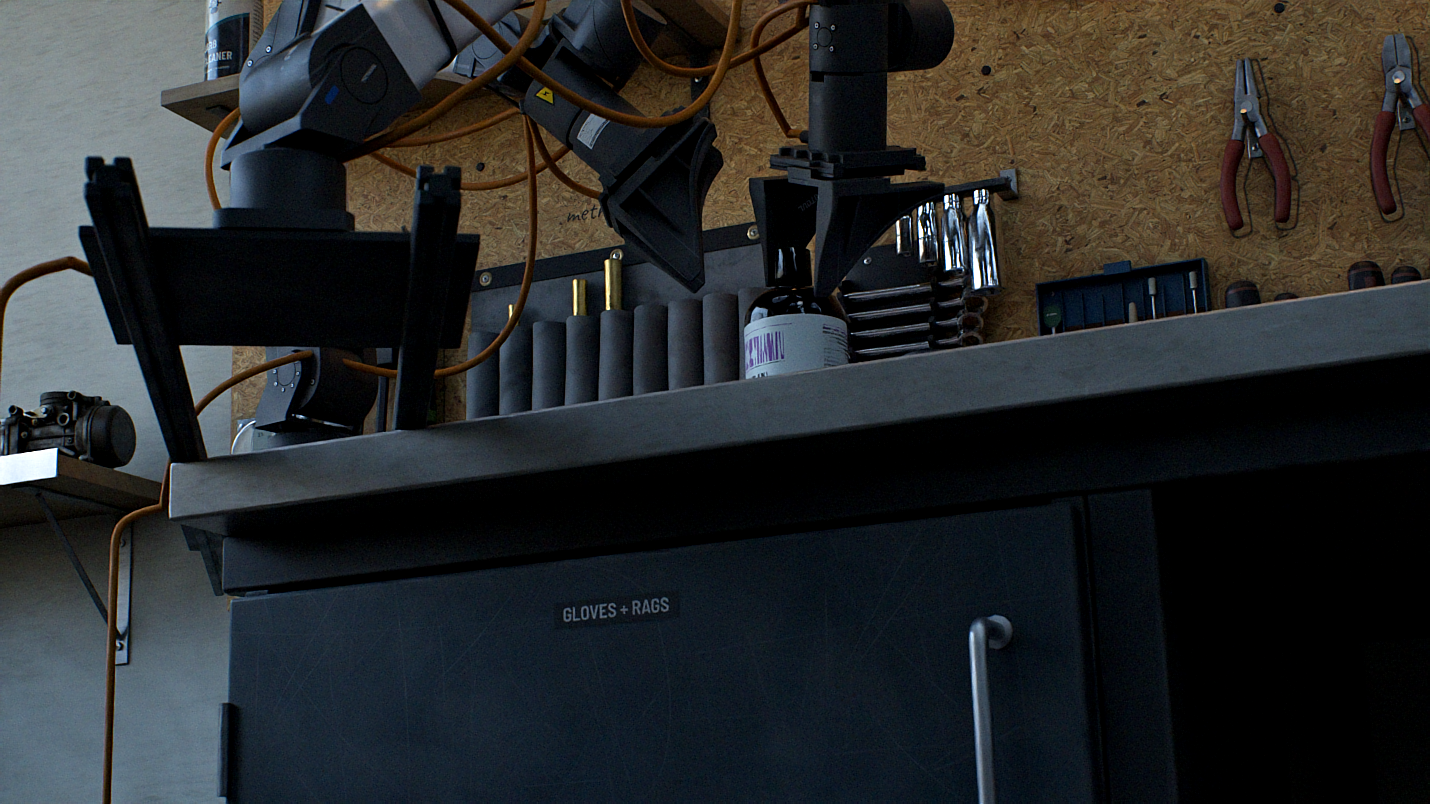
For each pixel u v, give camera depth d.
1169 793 1.211
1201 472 1.241
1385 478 1.457
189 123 2.673
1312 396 1.227
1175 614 1.262
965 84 2.221
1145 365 1.208
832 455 1.334
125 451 2.509
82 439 2.481
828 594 1.294
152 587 2.550
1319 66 2.075
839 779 1.267
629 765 1.323
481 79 1.243
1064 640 1.230
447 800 1.369
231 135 1.234
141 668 2.533
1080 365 1.223
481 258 2.416
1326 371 1.177
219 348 2.583
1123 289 2.104
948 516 1.275
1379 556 1.755
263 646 1.449
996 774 1.193
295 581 1.477
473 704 1.376
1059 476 1.274
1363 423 1.210
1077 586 1.236
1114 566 1.250
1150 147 2.127
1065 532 1.243
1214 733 1.516
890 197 1.593
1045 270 2.145
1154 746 1.220
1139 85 2.145
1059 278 2.137
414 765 1.384
